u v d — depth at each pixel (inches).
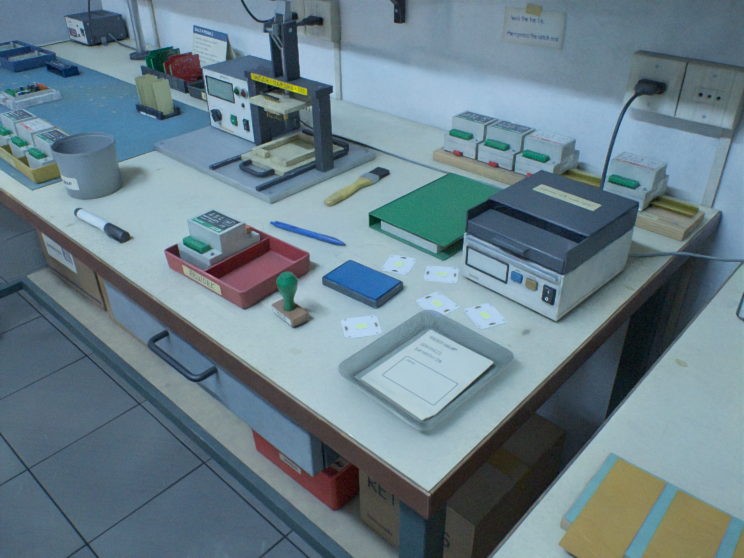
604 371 52.76
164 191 44.78
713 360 31.43
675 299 45.52
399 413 26.62
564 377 29.63
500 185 44.69
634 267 35.63
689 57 38.82
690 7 37.70
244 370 29.66
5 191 45.26
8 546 61.82
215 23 69.76
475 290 34.01
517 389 27.69
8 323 91.70
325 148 44.90
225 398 35.53
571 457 59.36
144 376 70.02
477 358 28.97
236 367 30.14
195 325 31.87
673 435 27.45
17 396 79.14
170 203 43.21
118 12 82.94
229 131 52.18
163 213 42.00
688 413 28.51
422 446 25.12
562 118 46.18
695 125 40.16
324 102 43.26
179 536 62.42
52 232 41.24
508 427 26.59
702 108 38.37
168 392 67.86
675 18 38.48
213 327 31.71
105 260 37.19
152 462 70.12
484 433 25.63
